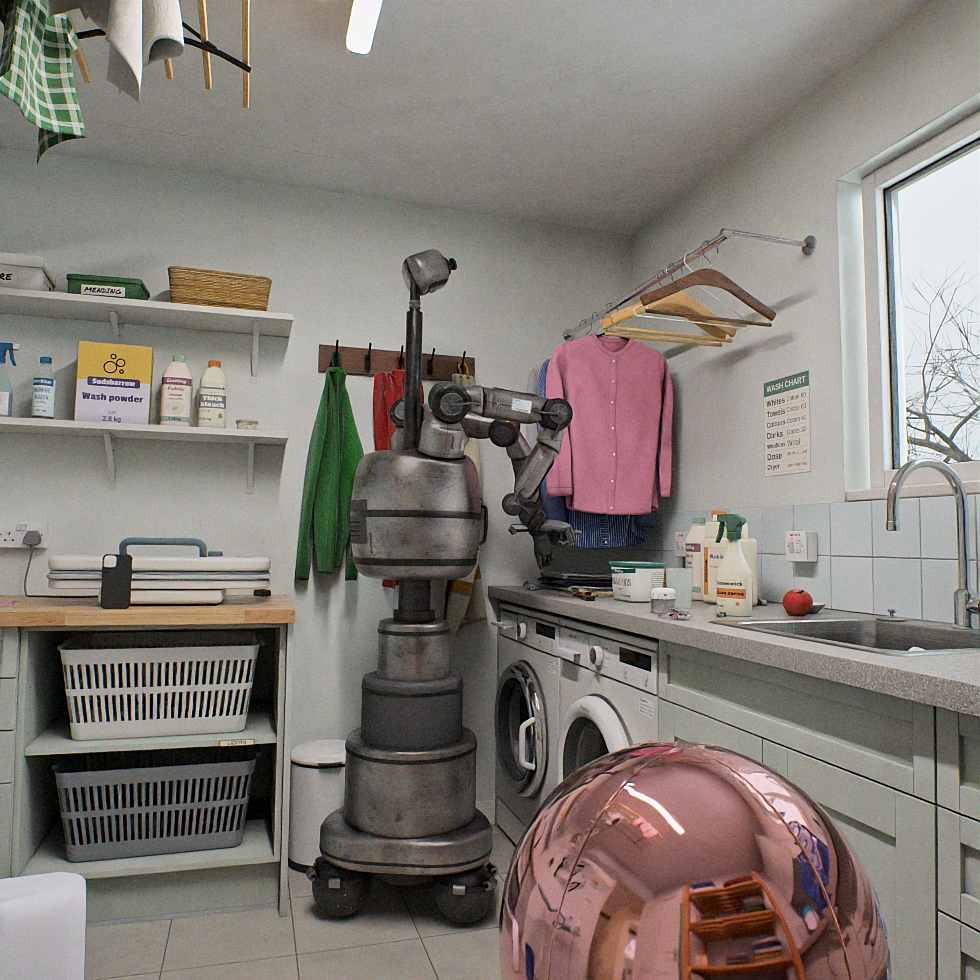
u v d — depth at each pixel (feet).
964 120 5.820
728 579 6.076
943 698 3.280
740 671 4.882
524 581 9.900
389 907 7.318
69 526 8.363
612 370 8.949
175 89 7.305
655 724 5.871
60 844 7.275
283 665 7.308
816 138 7.162
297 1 6.075
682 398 9.316
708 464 8.731
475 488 7.553
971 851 3.282
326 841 7.029
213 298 8.329
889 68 6.318
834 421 6.833
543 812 2.652
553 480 8.658
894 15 6.097
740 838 2.244
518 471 8.347
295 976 6.105
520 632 8.632
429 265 7.707
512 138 8.169
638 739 6.116
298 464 9.148
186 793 8.473
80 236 8.588
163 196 8.885
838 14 6.109
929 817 3.469
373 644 9.270
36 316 8.400
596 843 2.335
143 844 7.045
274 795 7.470
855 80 6.692
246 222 9.151
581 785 2.605
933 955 3.406
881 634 5.680
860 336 6.856
